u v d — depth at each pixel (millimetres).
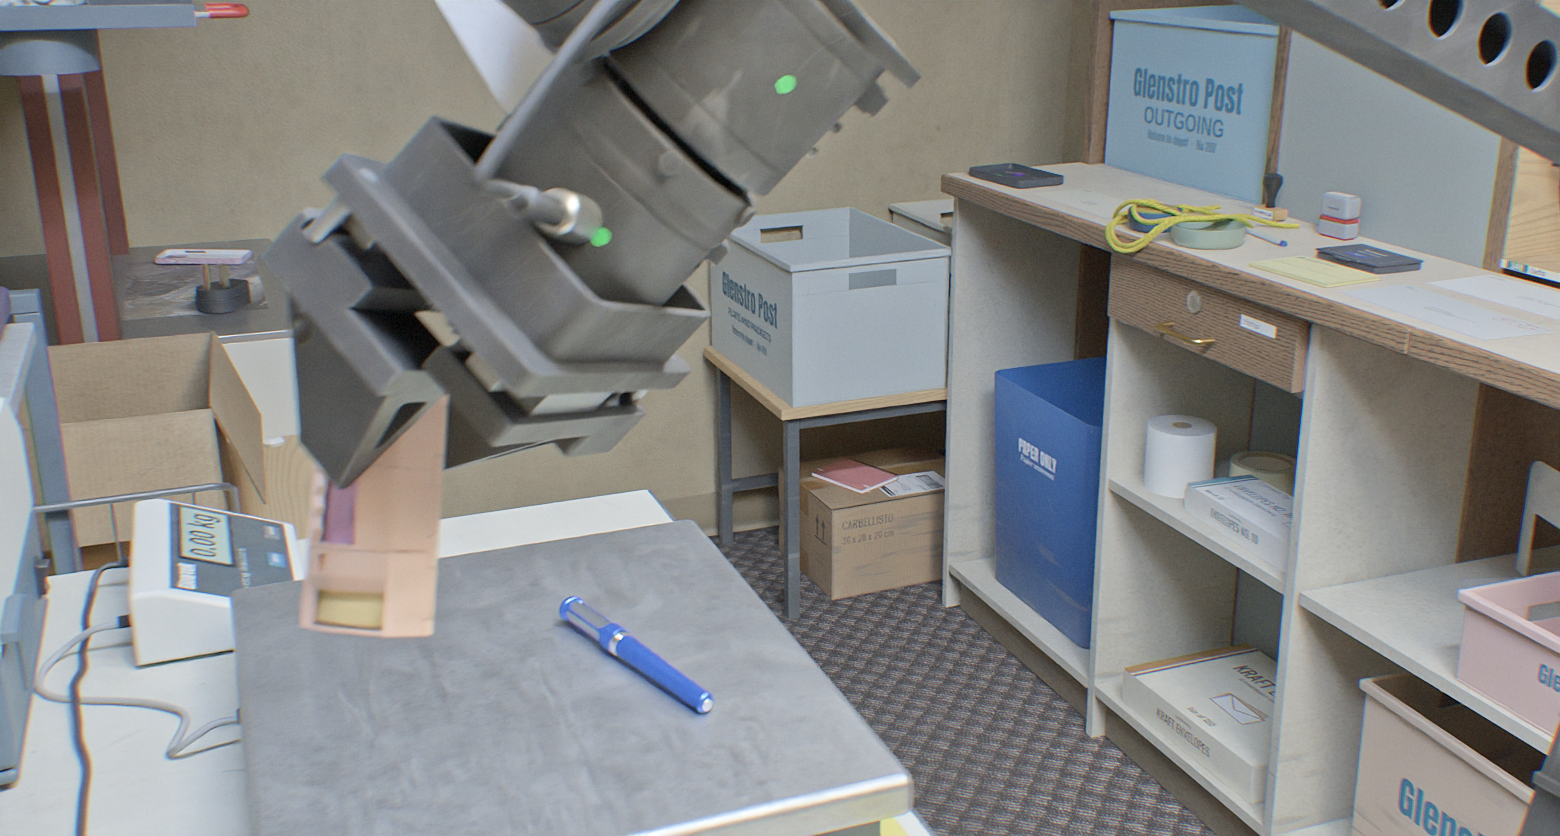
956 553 3058
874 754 750
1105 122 2885
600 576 951
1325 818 2206
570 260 360
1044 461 2719
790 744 760
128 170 2820
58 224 2123
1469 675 1807
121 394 2108
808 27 344
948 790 2456
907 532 3144
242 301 2388
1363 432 2027
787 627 3005
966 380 2952
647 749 757
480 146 381
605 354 372
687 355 3314
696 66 347
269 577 1032
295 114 2893
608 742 763
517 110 314
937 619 3034
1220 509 2239
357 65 2907
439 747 762
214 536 1067
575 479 3302
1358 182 2244
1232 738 2297
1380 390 2017
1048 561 2759
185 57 2801
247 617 904
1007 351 2966
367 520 385
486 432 351
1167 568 2563
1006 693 2752
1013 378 2886
